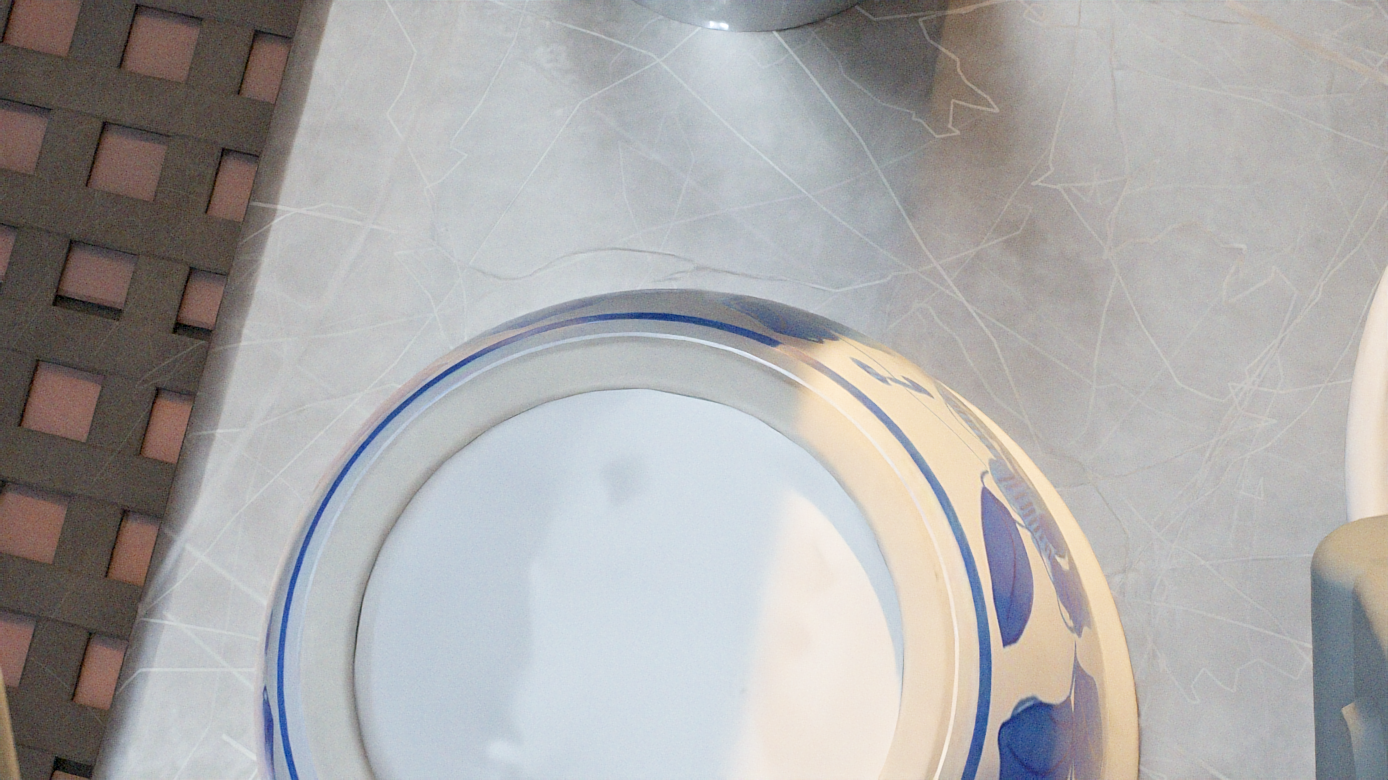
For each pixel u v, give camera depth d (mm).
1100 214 402
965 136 405
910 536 322
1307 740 389
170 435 1354
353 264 409
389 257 409
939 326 401
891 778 318
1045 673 337
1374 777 89
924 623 320
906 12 408
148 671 403
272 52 1378
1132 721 387
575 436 329
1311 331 397
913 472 325
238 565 404
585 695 324
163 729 402
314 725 324
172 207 1365
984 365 400
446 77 412
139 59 1383
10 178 1373
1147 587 394
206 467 407
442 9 414
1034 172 403
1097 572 390
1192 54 404
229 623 403
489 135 410
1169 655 392
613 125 409
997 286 401
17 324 1363
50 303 1364
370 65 413
